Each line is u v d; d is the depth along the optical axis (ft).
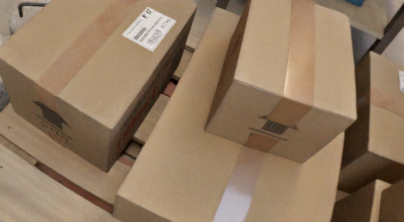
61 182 2.327
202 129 1.869
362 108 2.105
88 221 1.969
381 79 2.185
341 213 1.766
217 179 1.645
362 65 2.438
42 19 2.229
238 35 1.928
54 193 2.091
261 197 1.564
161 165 1.694
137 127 2.447
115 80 1.929
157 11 2.374
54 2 2.355
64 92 1.840
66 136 2.159
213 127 1.791
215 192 1.590
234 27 2.500
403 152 1.718
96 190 2.138
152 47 2.124
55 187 2.124
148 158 1.719
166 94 2.993
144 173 1.655
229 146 1.793
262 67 1.537
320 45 1.665
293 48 1.631
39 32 2.145
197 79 2.130
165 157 1.729
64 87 1.864
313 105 1.380
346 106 1.382
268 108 1.510
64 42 2.105
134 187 1.594
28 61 1.970
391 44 4.017
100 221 1.976
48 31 2.159
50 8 2.309
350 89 1.455
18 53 2.006
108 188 2.156
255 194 1.577
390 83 2.157
